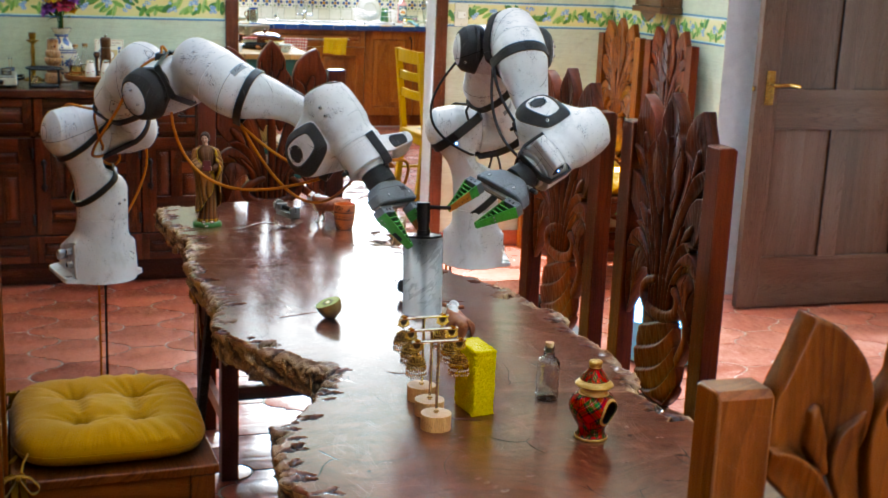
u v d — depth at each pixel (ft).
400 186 7.259
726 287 19.359
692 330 8.692
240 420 13.389
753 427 3.542
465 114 9.618
